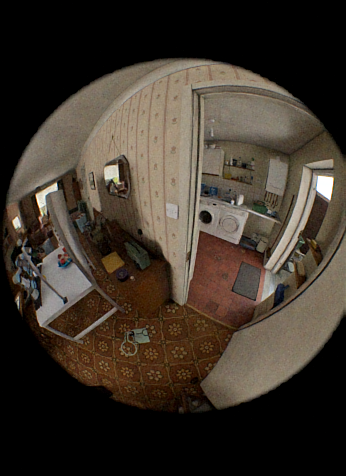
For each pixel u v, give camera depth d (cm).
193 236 69.1
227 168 221.5
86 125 47.3
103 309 109.4
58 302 40.2
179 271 87.7
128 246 82.4
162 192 61.2
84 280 68.6
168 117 33.6
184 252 72.3
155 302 103.3
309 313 16.6
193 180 48.7
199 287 157.0
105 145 74.3
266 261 180.4
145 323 106.3
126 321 103.7
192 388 30.0
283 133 54.3
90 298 117.1
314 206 133.4
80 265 56.1
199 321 112.6
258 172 182.5
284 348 15.1
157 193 63.9
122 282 70.5
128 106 35.7
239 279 165.1
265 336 38.6
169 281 113.7
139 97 27.9
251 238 251.5
